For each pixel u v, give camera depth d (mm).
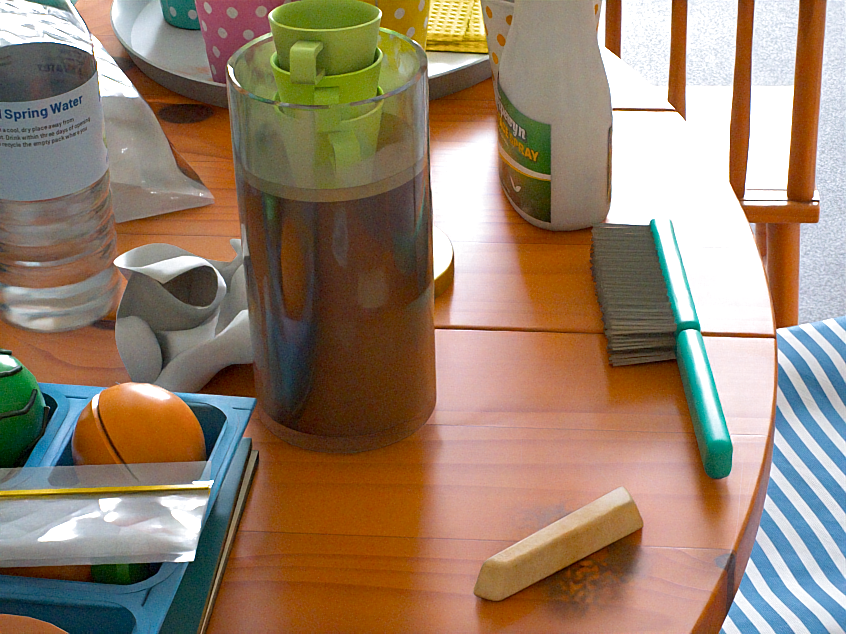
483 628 847
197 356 986
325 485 932
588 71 1075
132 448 864
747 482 924
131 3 1359
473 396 987
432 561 884
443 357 1016
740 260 1084
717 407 934
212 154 1203
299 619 855
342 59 882
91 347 1034
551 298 1059
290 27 877
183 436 875
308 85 884
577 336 1028
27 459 903
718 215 1125
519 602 860
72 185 1005
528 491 923
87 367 1019
